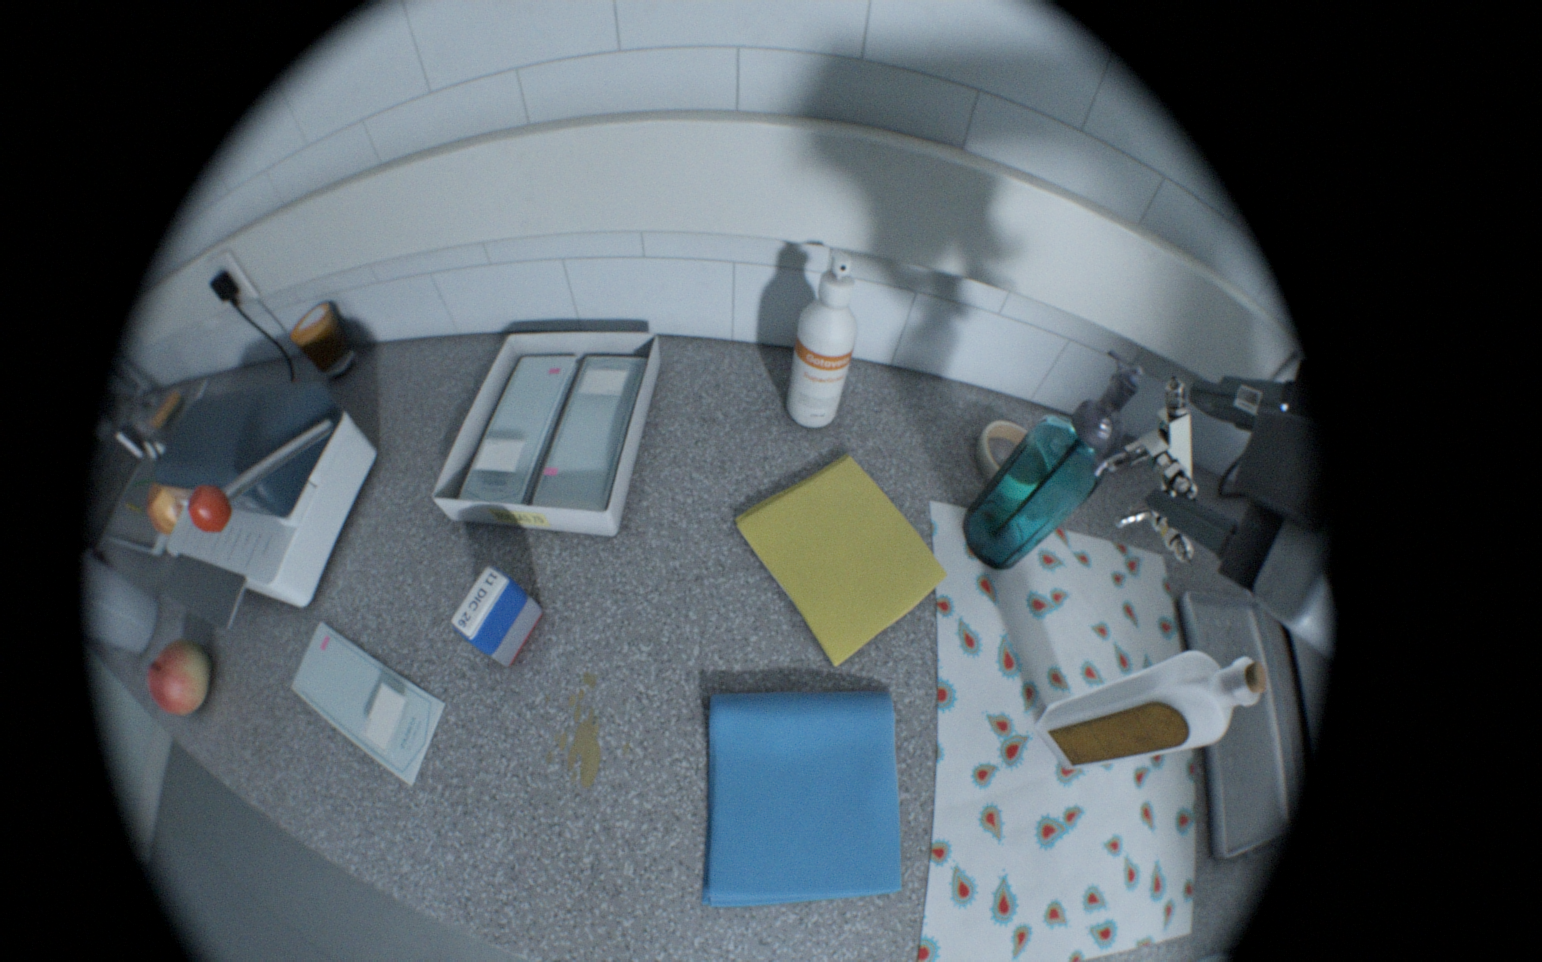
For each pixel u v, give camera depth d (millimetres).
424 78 244
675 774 323
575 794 317
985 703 334
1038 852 282
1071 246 267
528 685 351
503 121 293
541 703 345
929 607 370
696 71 254
